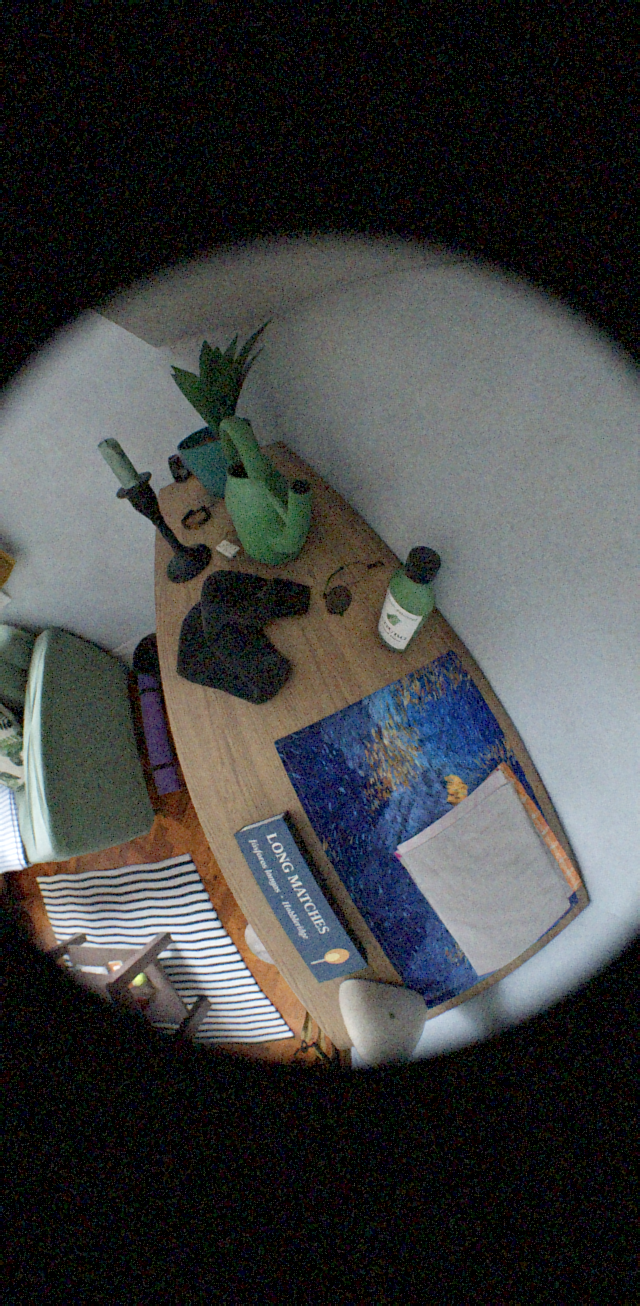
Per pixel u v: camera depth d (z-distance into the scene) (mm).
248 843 197
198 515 451
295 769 253
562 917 135
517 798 201
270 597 299
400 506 299
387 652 304
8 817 390
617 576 96
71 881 605
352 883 197
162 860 743
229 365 270
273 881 180
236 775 252
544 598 164
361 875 200
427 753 252
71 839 355
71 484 370
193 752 262
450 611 308
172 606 353
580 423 71
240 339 300
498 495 160
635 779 103
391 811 229
